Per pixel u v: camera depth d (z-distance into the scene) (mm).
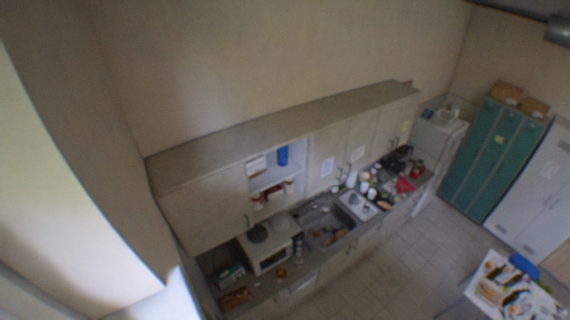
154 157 1170
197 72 1119
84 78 432
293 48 1365
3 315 168
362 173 2578
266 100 1466
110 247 337
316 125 1407
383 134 1880
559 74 1869
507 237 2652
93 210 289
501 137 2412
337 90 1788
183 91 1129
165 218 1107
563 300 1958
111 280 370
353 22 1504
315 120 1453
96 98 506
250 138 1299
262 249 1662
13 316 183
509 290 1552
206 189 1122
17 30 166
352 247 2262
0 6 133
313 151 1452
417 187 2499
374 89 1880
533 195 2225
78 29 457
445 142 2431
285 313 2291
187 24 960
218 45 1104
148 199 822
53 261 278
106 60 833
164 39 938
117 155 563
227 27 1077
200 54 1077
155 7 839
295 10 1226
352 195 2290
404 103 1827
